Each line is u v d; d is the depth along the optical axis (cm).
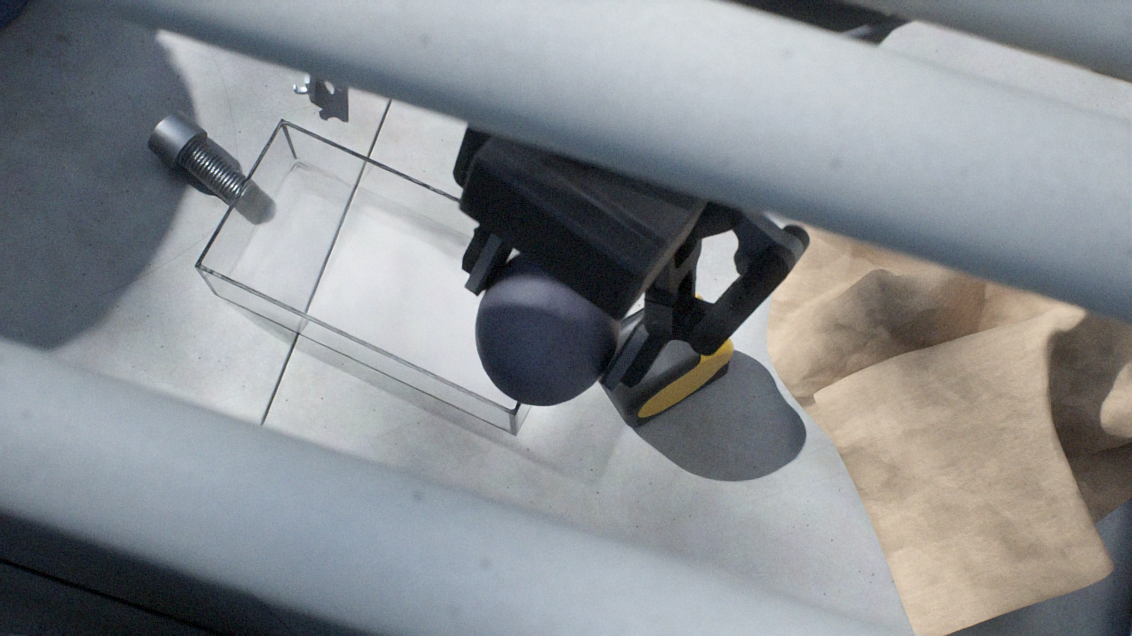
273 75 103.1
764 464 95.7
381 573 26.4
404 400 96.6
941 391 90.9
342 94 102.7
